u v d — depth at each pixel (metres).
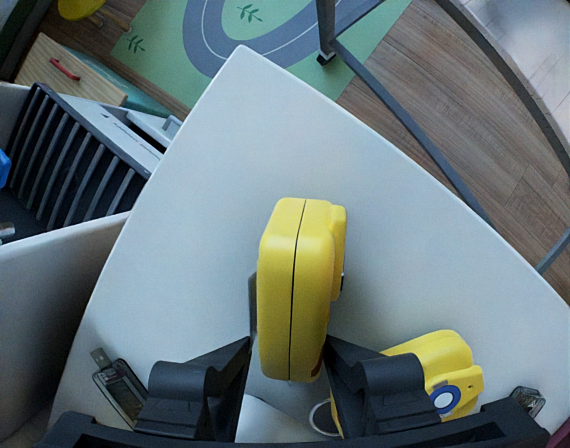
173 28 1.060
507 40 0.269
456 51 0.984
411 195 0.184
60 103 0.388
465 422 0.080
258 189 0.191
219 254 0.198
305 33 1.025
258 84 0.184
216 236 0.197
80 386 0.227
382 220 0.187
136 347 0.213
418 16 0.981
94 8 0.812
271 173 0.190
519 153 1.004
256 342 0.203
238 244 0.196
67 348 0.325
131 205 0.418
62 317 0.275
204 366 0.108
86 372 0.223
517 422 0.072
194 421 0.088
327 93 1.045
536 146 0.993
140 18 1.064
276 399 0.208
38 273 0.199
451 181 0.849
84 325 0.216
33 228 0.399
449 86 1.004
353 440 0.081
